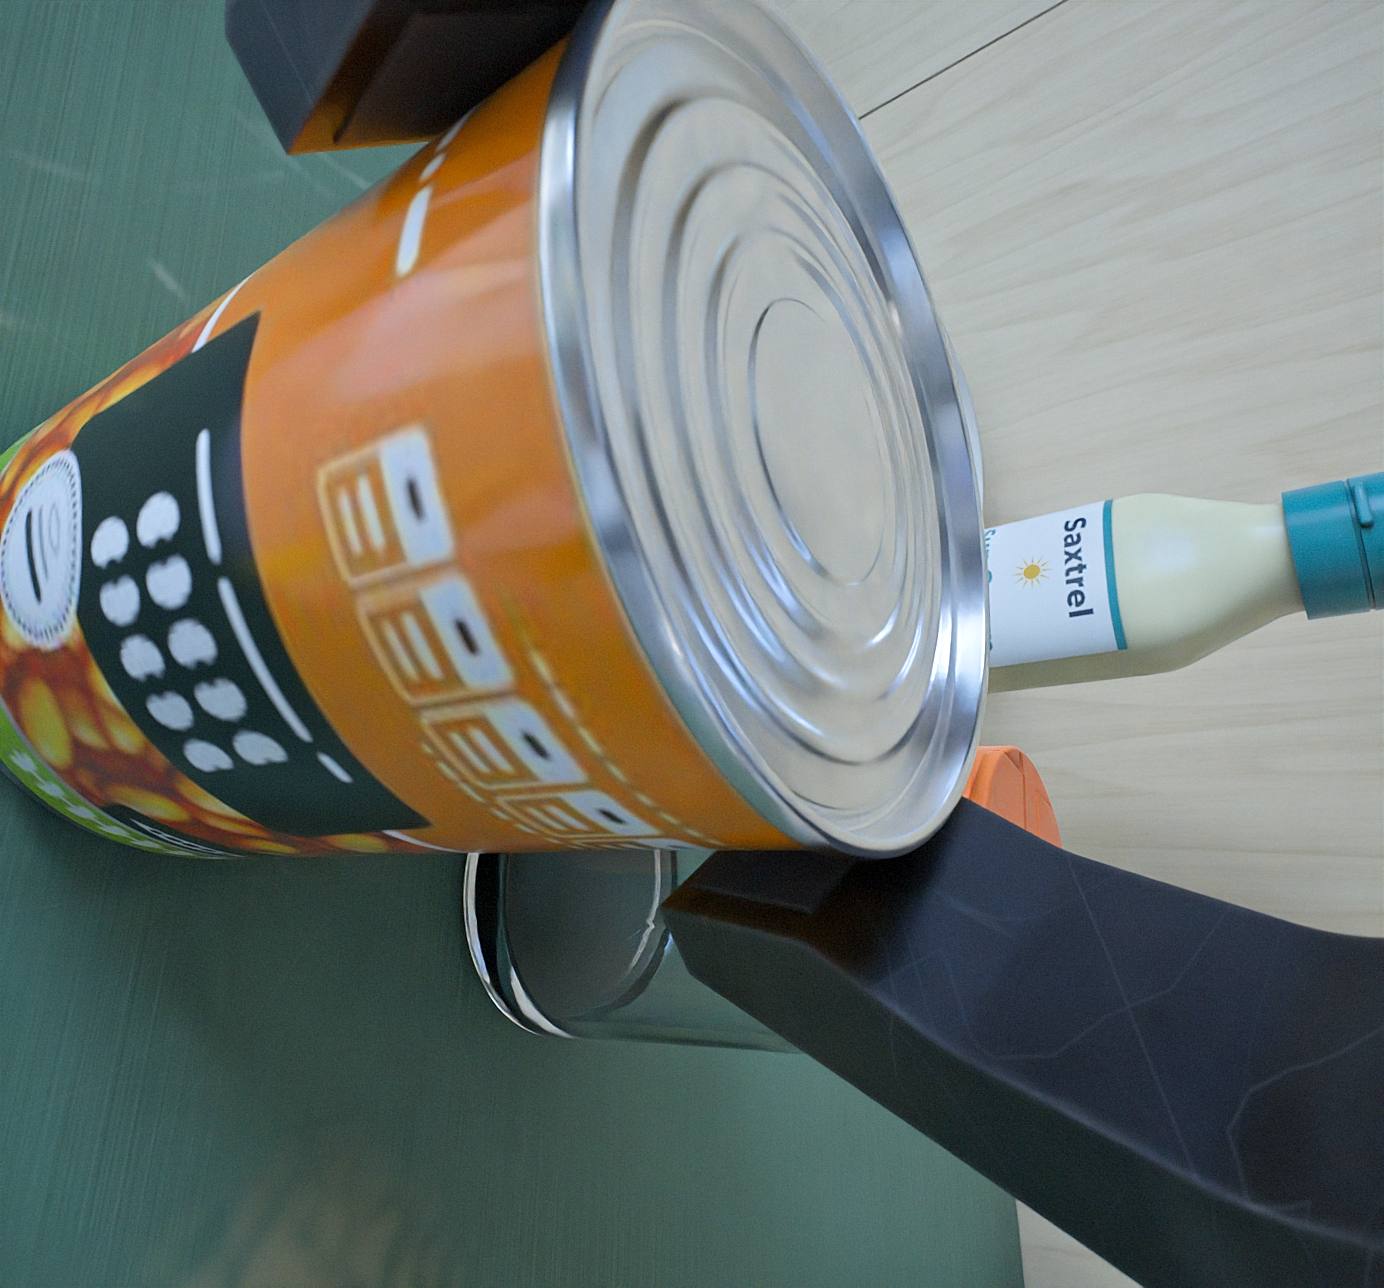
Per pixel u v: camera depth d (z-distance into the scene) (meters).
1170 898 0.075
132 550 0.079
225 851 0.111
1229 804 0.368
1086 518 0.303
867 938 0.074
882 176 0.093
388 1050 0.150
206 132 0.149
